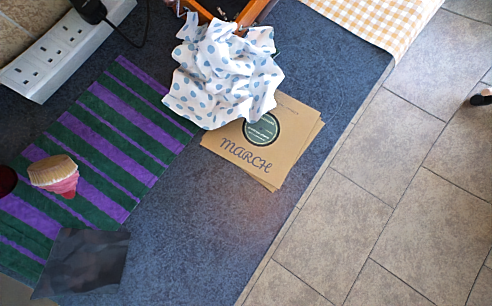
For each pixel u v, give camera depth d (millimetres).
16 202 526
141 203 535
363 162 1503
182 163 554
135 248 519
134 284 508
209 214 536
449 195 1485
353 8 636
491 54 1645
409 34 628
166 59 597
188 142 563
